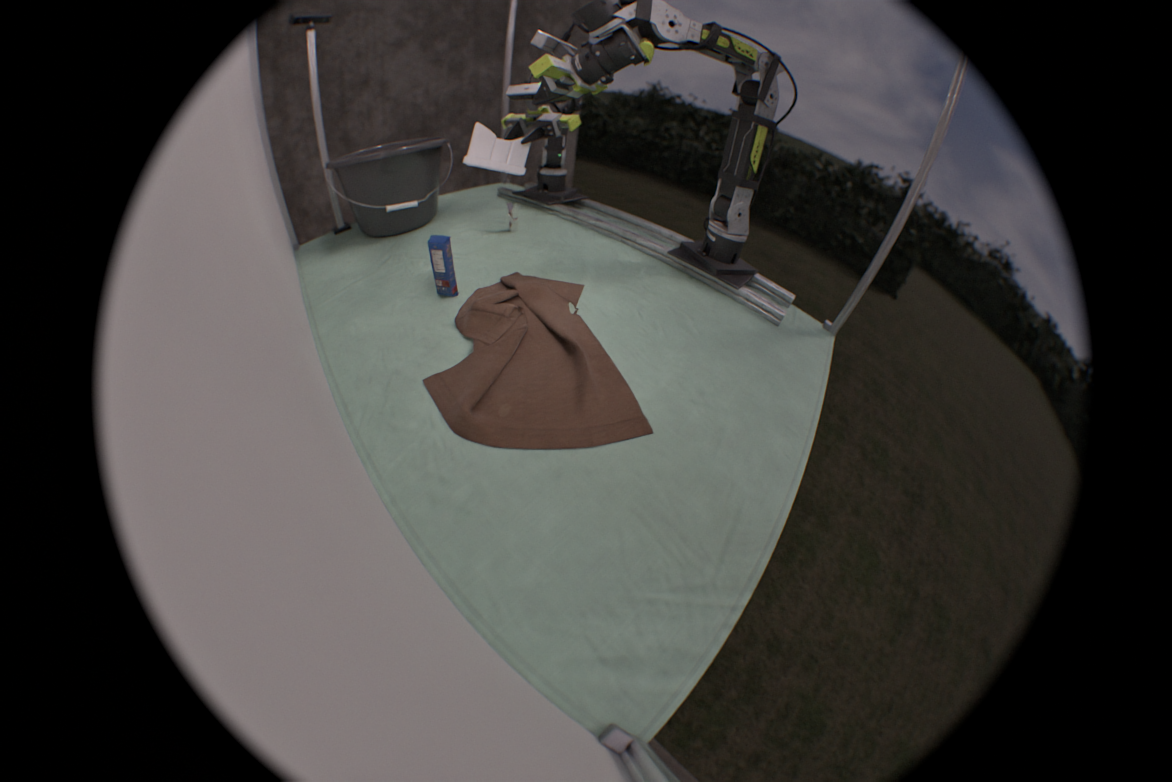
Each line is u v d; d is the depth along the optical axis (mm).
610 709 167
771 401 424
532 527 271
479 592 223
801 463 354
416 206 627
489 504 280
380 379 359
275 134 884
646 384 413
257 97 256
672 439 359
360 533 141
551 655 196
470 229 713
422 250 616
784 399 432
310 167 1241
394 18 858
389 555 163
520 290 500
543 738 96
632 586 244
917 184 304
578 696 173
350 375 356
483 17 1244
